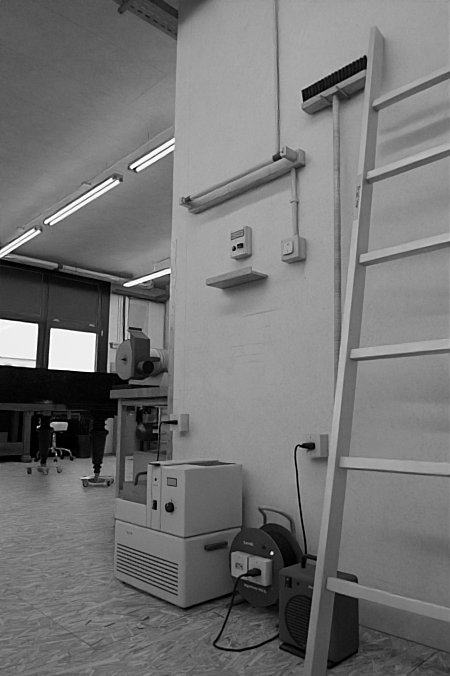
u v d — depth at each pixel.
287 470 1.802
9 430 7.341
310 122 1.904
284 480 1.806
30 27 3.053
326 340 1.743
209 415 2.134
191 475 1.707
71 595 1.769
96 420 4.696
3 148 4.495
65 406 4.434
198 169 2.383
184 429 2.204
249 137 2.147
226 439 2.044
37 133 4.260
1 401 4.000
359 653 1.333
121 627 1.502
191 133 2.458
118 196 5.529
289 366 1.849
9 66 3.408
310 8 1.968
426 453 1.442
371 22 1.745
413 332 1.514
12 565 2.110
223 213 2.215
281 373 1.873
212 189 2.145
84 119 4.064
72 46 3.229
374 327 1.612
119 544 1.920
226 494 1.808
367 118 1.537
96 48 3.252
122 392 2.921
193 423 2.204
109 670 1.236
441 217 1.487
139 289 9.226
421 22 1.599
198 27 2.523
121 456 2.949
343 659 1.288
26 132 4.242
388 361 1.563
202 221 2.316
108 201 5.658
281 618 1.381
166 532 1.725
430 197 1.519
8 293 7.573
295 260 1.862
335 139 1.738
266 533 1.617
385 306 1.592
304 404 1.780
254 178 2.037
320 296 1.782
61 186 5.275
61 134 4.282
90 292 8.560
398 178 1.606
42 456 5.520
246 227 2.051
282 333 1.891
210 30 2.444
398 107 1.632
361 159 1.495
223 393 2.087
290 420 1.818
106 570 2.072
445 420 1.413
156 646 1.377
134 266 8.138
